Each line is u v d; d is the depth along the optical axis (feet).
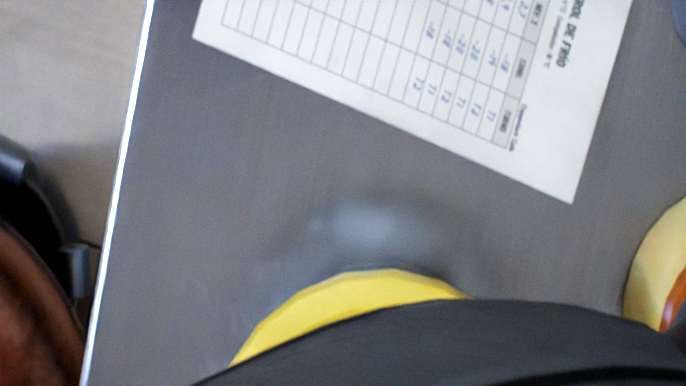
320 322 1.691
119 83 4.830
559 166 1.907
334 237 1.931
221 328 1.950
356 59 1.899
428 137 1.908
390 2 1.888
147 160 1.926
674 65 1.891
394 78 1.900
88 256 4.466
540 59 1.891
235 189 1.927
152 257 1.941
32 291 4.102
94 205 4.881
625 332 0.258
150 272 1.944
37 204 4.459
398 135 1.913
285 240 1.933
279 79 1.908
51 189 4.570
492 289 1.933
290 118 1.914
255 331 1.707
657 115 1.899
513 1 1.884
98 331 1.956
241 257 1.938
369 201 1.924
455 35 1.891
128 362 1.959
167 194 1.931
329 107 1.911
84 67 4.827
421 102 1.903
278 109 1.913
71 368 4.123
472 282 1.933
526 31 1.888
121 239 1.940
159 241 1.938
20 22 4.815
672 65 1.891
